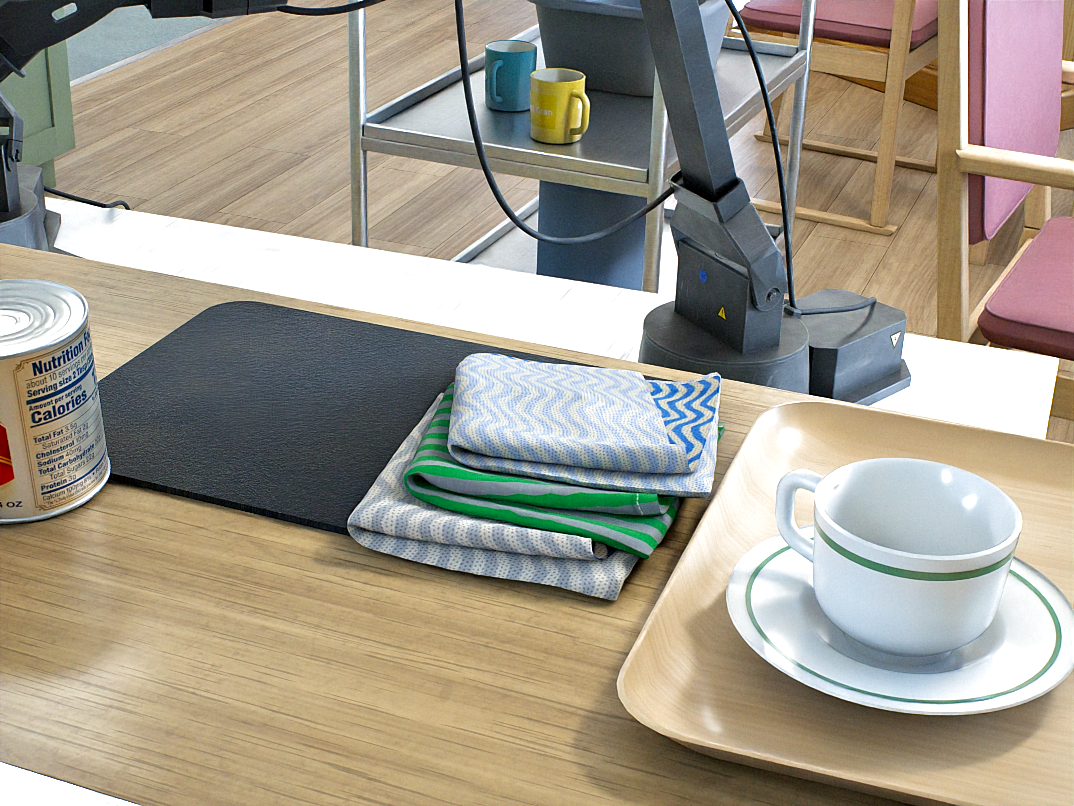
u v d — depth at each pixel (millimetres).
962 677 679
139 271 1088
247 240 1632
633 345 1438
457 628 734
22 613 733
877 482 734
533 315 1489
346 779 640
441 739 664
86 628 725
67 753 649
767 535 805
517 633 732
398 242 3715
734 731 667
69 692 684
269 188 4009
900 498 738
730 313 1232
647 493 808
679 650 709
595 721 677
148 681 692
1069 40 4536
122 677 694
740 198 1190
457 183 4081
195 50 5112
